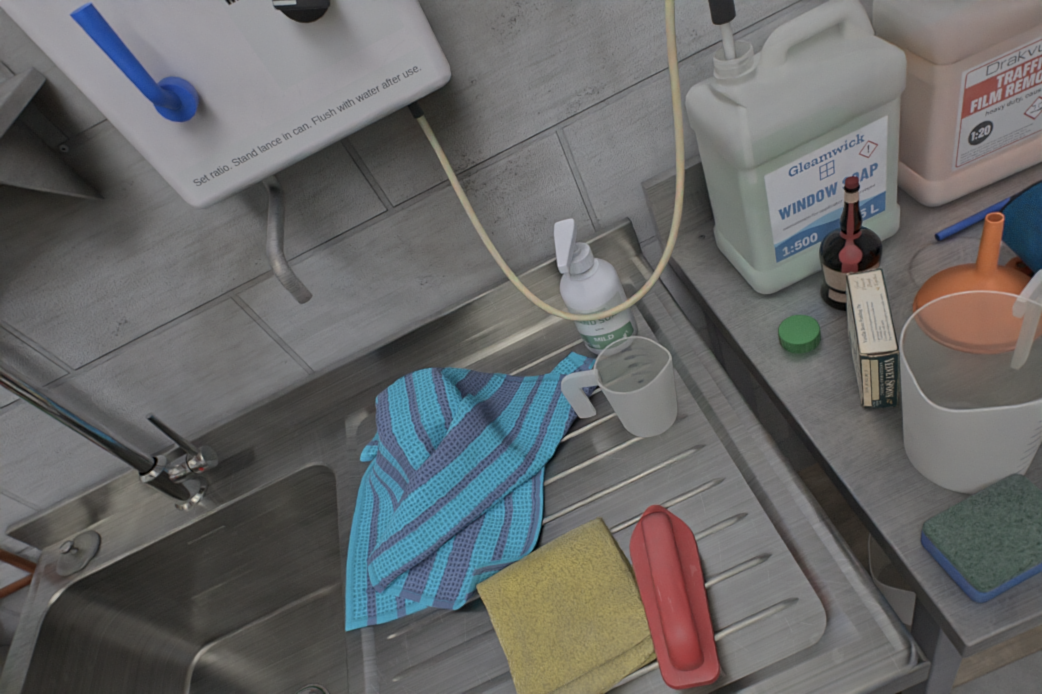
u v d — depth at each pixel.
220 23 0.517
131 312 0.780
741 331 0.771
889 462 0.613
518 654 0.612
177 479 0.885
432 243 0.834
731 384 0.728
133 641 0.990
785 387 0.702
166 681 1.016
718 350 1.056
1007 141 0.739
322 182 0.741
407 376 0.771
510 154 0.783
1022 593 0.512
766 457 0.660
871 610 0.541
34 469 0.891
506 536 0.708
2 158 0.569
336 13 0.535
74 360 0.800
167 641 1.034
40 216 0.680
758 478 0.649
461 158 0.769
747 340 0.760
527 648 0.613
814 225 0.734
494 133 0.760
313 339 0.880
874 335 0.602
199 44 0.522
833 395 0.677
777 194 0.689
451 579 0.699
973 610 0.516
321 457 0.889
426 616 0.686
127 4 0.492
